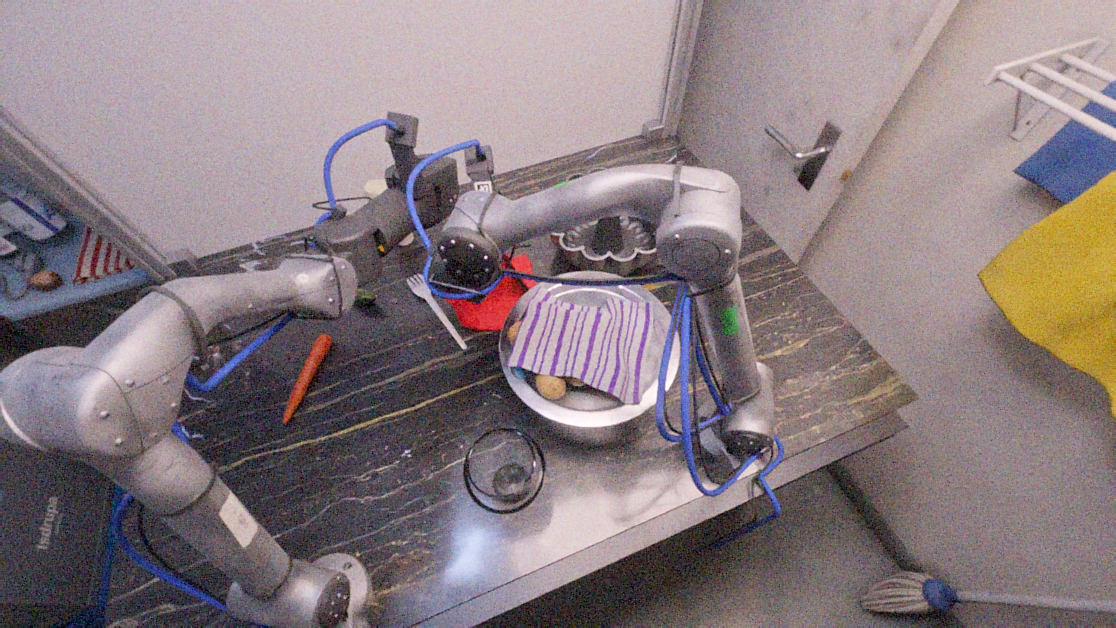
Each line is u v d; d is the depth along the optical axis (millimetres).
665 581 1391
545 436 723
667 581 1391
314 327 862
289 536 654
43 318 1403
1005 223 839
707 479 675
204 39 699
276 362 821
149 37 674
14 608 958
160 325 307
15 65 645
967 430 1042
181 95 744
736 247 353
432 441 726
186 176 842
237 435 745
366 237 528
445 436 729
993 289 715
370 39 780
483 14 815
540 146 1080
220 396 787
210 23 687
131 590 623
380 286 912
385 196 593
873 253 1122
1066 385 833
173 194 859
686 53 986
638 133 1159
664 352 415
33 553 1011
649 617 1341
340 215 532
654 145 1137
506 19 835
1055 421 868
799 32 906
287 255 486
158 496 337
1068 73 695
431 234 990
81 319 1454
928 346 1065
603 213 384
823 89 893
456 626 587
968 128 845
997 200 839
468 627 586
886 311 1141
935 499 1188
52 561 1044
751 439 585
